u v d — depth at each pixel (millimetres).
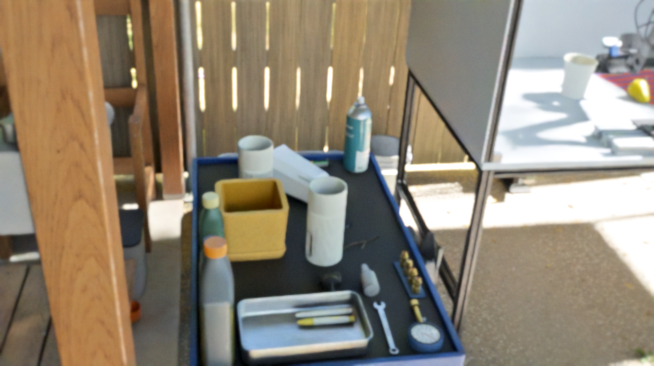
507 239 3067
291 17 3050
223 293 1155
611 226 3207
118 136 3201
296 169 1695
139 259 2513
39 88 766
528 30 2824
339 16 3081
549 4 2781
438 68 2394
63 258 883
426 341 1293
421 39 2570
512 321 2598
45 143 800
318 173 1693
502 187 3467
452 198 3351
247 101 3217
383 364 1249
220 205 1459
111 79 3059
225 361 1213
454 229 3111
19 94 766
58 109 782
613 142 2142
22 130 788
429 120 3422
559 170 2131
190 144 3142
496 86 1926
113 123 3164
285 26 3066
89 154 816
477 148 2072
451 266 2873
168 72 2882
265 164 1588
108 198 877
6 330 1779
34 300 1879
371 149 3384
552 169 2125
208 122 3239
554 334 2548
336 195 1418
